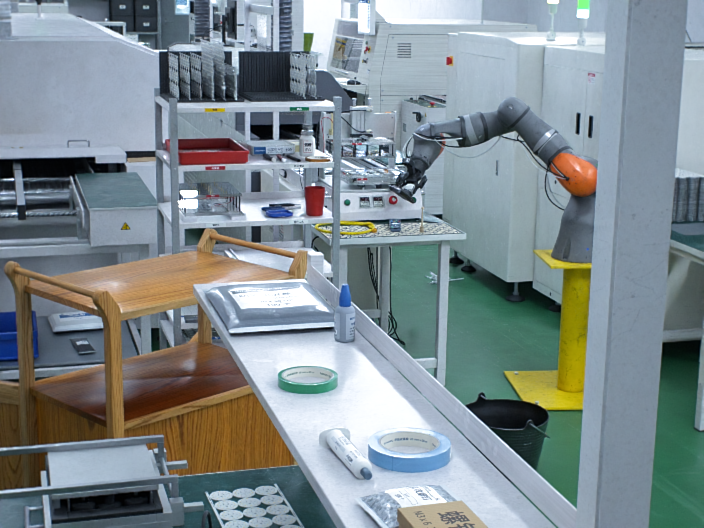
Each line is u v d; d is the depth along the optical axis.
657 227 1.148
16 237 5.781
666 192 1.142
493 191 7.130
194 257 3.826
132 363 3.751
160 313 4.694
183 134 9.359
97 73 5.978
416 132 5.409
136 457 2.351
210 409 3.477
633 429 1.190
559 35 7.262
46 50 5.888
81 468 2.294
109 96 6.018
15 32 6.556
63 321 5.560
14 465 3.681
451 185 7.814
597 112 6.151
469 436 1.674
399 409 1.792
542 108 6.779
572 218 5.252
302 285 2.402
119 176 5.700
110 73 5.995
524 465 1.495
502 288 7.343
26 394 3.510
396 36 9.330
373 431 1.702
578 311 5.347
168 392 3.493
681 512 4.246
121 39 6.316
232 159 4.228
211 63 4.279
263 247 3.738
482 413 4.684
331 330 2.193
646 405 1.188
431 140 5.338
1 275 5.801
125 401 3.413
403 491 1.443
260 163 4.258
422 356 5.976
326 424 1.726
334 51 10.429
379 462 1.576
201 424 3.461
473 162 7.415
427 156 5.375
